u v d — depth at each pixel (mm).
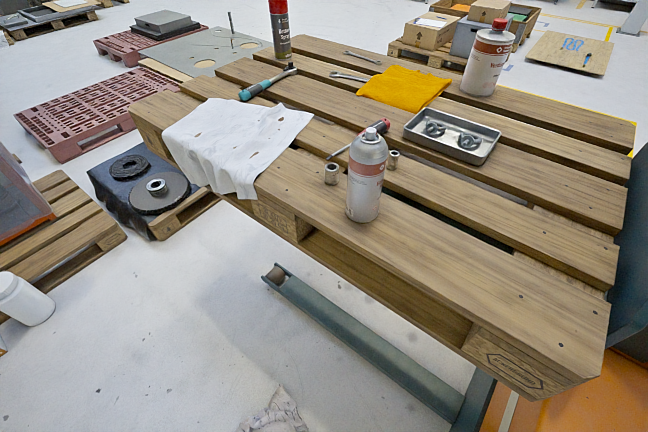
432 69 1042
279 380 1282
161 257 1714
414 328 1426
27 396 1244
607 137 759
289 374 1298
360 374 1295
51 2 4908
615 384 634
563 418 595
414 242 543
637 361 663
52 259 1538
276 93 934
